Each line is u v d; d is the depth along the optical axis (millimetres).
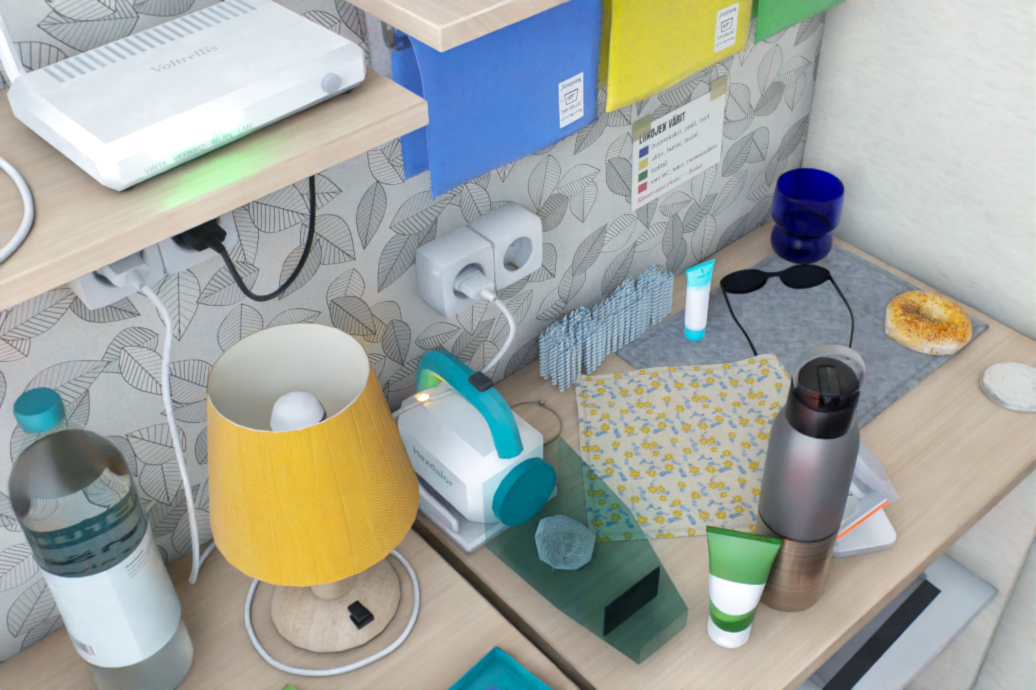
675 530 1127
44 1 756
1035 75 1207
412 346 1173
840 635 1034
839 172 1472
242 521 877
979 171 1311
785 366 1301
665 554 1106
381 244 1072
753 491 1163
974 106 1279
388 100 740
